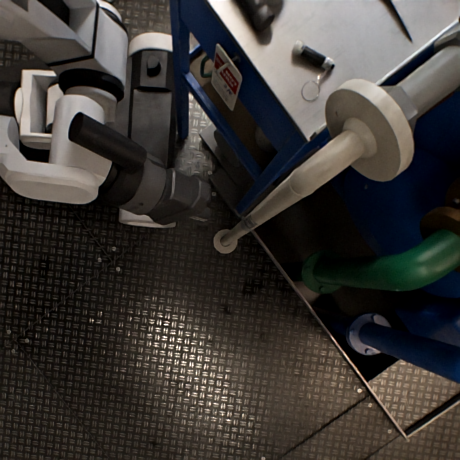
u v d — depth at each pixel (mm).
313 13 602
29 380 1562
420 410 1519
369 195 1164
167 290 1510
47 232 1505
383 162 427
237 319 1511
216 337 1520
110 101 860
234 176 1414
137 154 501
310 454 1550
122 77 850
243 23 607
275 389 1531
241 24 607
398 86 403
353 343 1330
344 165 431
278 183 1429
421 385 1510
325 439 1543
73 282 1519
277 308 1502
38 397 1567
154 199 567
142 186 545
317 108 614
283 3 602
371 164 449
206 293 1506
